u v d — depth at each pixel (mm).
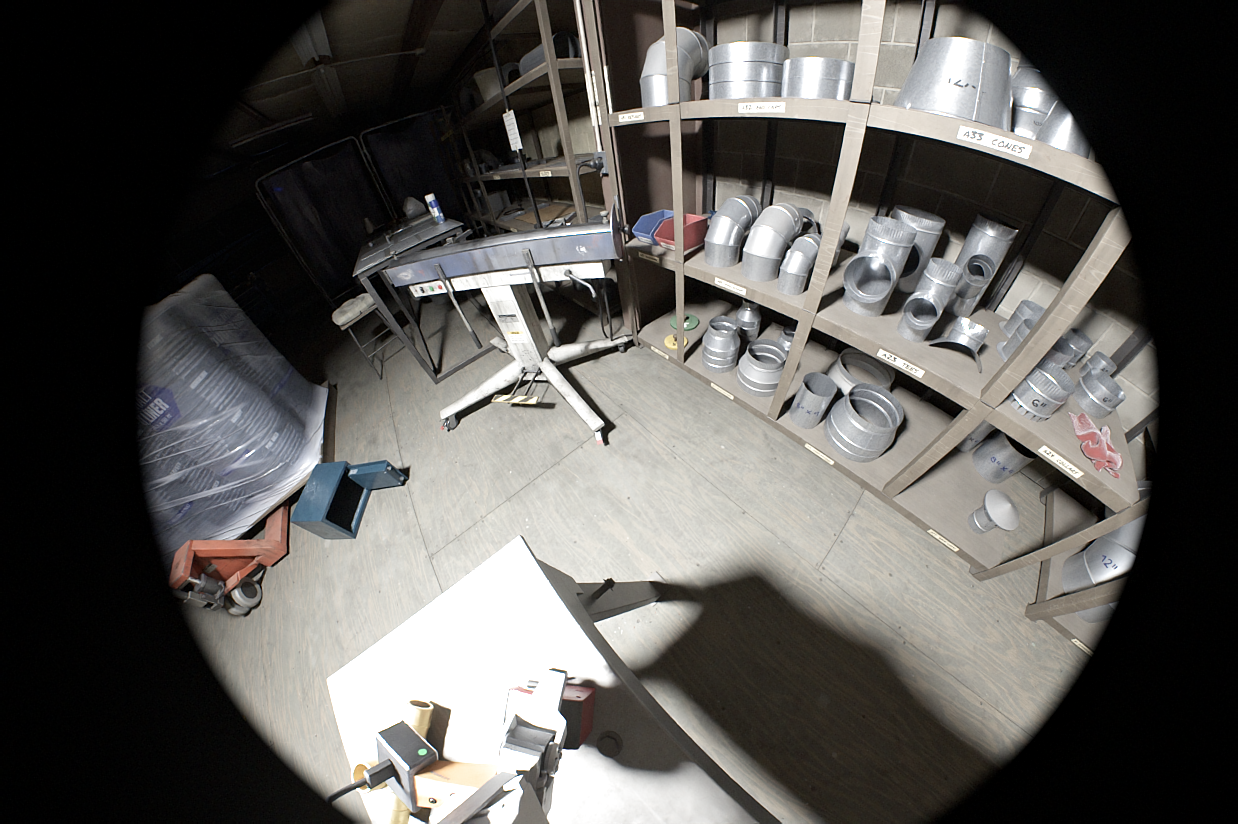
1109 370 499
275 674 678
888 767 501
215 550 746
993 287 864
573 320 2288
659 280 1990
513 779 101
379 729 188
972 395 623
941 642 713
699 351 1740
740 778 575
